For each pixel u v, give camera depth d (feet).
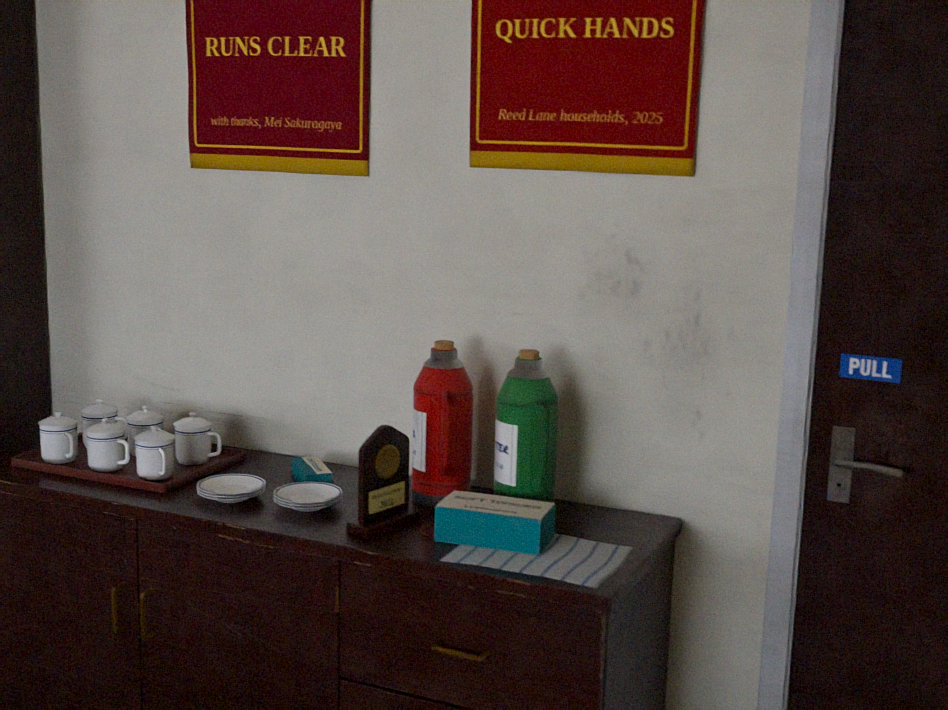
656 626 7.800
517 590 6.845
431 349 8.047
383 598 7.294
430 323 8.611
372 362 8.868
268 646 7.730
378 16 8.390
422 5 8.236
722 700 8.136
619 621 6.968
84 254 9.861
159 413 9.119
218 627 7.880
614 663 6.962
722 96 7.483
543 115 7.946
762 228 7.511
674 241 7.761
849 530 7.595
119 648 8.286
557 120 7.914
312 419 9.175
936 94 6.973
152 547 8.009
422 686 7.278
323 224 8.853
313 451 9.219
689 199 7.676
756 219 7.518
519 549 7.259
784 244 7.470
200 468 8.816
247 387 9.384
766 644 7.893
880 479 7.463
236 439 9.512
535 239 8.165
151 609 8.103
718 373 7.780
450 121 8.289
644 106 7.663
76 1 9.476
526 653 6.936
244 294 9.253
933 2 6.901
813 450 7.609
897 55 7.027
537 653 6.906
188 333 9.542
